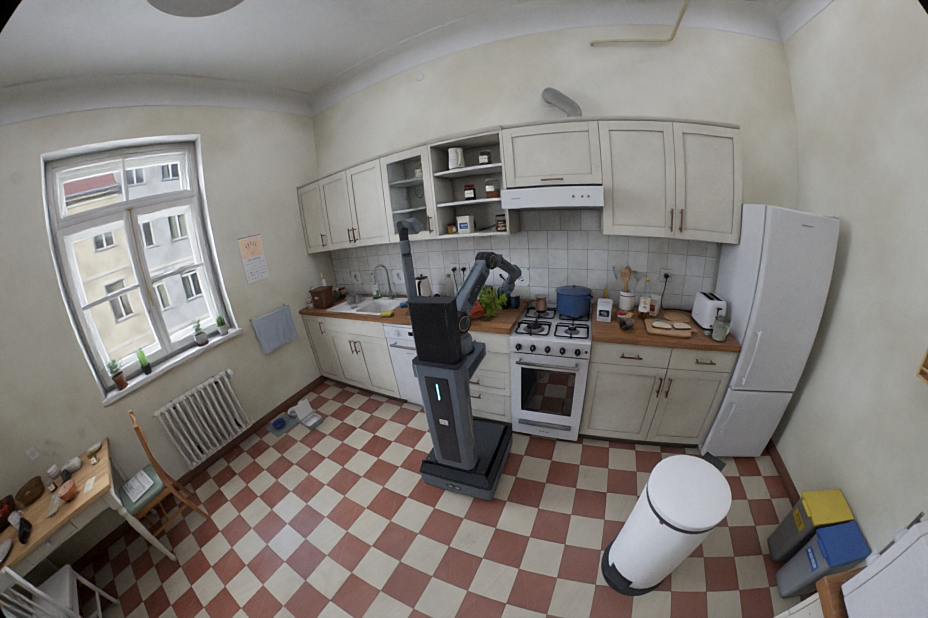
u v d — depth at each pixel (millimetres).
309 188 2318
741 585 623
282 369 2464
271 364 2344
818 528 462
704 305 1389
